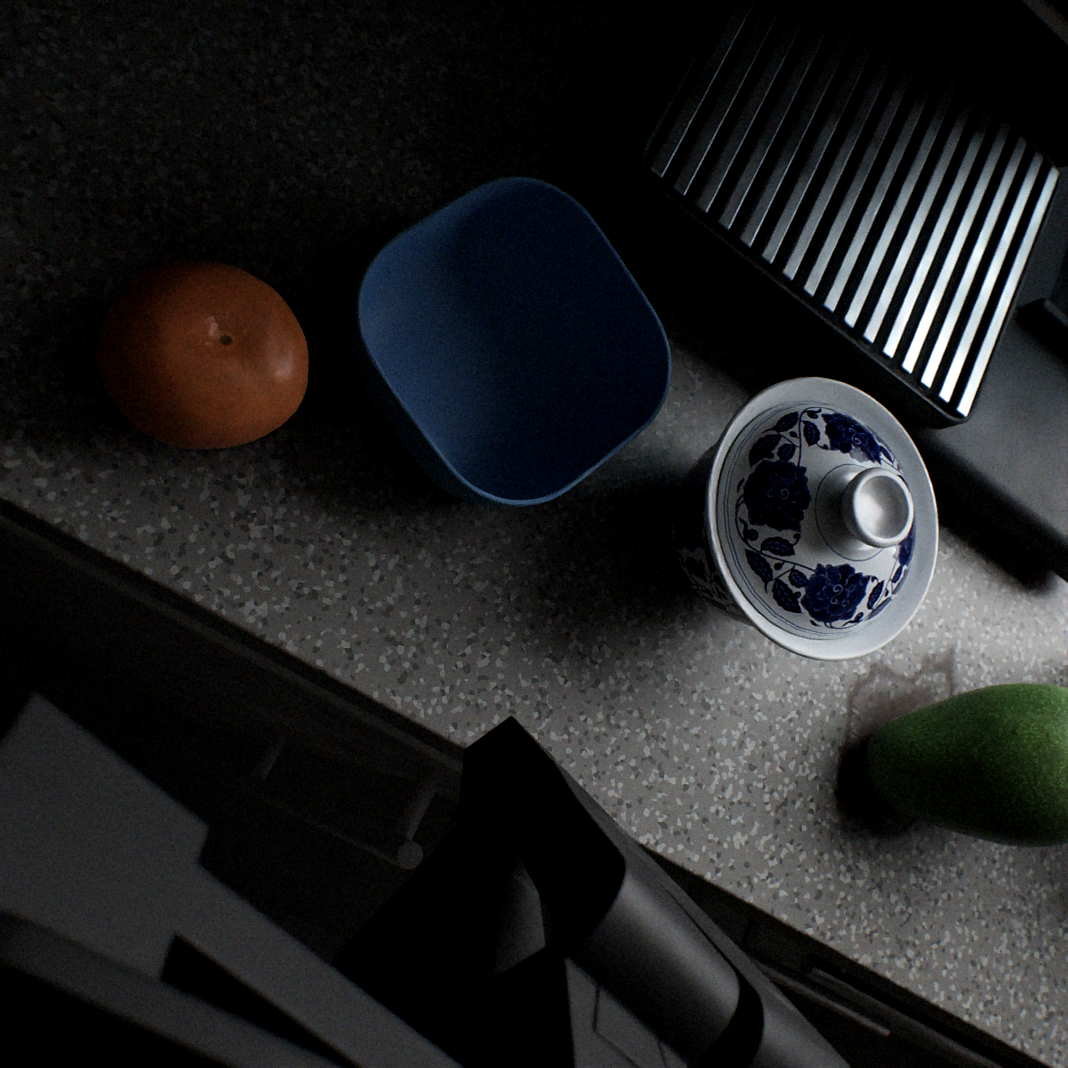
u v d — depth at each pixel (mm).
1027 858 498
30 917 61
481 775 176
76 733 73
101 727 1186
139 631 538
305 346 341
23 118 355
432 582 395
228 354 321
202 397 318
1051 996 495
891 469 392
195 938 70
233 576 366
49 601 617
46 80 359
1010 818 418
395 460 394
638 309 396
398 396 349
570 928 107
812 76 454
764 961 729
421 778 501
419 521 396
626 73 456
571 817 124
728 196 412
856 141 460
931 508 411
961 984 474
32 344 348
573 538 421
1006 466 479
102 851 68
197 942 70
